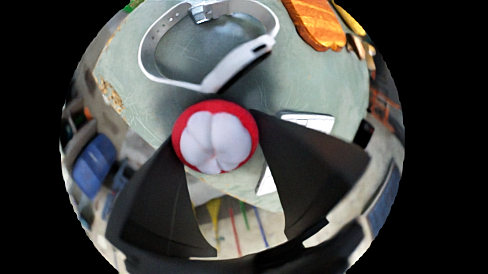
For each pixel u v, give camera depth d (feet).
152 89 0.211
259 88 0.268
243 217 3.990
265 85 0.265
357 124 0.494
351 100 0.335
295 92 0.287
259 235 3.032
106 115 1.845
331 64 0.221
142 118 0.246
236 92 0.266
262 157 0.426
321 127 0.366
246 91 0.268
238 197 0.601
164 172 0.167
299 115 0.307
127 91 0.185
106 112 1.794
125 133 2.480
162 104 0.242
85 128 1.029
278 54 0.213
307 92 0.290
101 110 1.640
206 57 0.200
